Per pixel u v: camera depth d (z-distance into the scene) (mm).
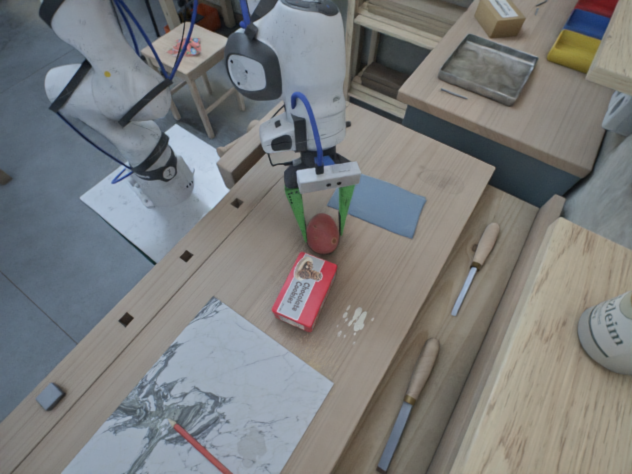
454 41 929
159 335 602
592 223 593
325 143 473
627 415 238
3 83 2280
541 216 751
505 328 603
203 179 1014
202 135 2023
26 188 1838
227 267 666
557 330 267
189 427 529
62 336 1446
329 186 476
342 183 477
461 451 239
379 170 783
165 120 2089
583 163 713
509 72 857
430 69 869
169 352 585
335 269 610
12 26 2622
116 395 554
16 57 2423
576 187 774
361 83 2045
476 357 638
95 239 1679
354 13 1624
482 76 850
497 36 932
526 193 851
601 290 283
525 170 804
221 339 596
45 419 537
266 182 768
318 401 546
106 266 1606
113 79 636
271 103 2157
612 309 233
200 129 2048
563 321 271
